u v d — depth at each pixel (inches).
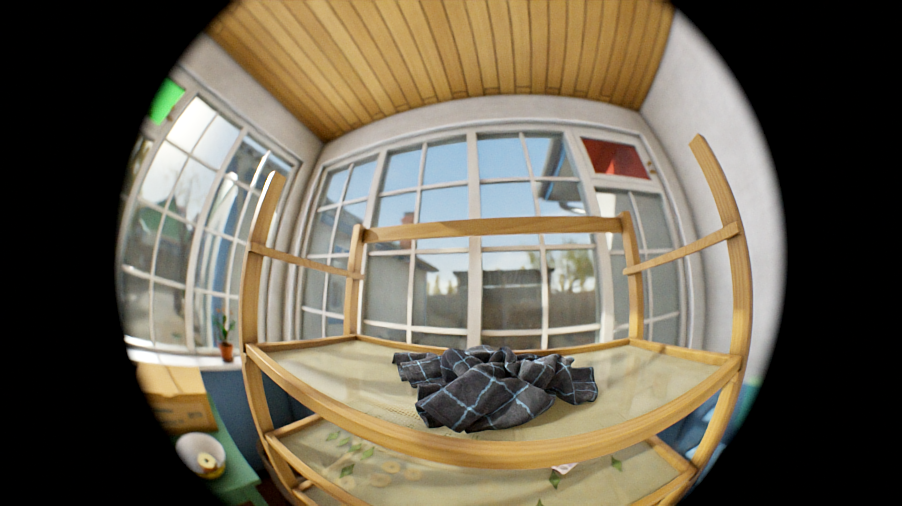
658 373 5.55
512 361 9.06
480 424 5.65
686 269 16.04
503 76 27.11
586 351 14.36
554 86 26.65
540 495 4.69
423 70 26.58
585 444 2.99
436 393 6.59
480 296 25.37
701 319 11.92
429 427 5.71
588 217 17.99
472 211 28.51
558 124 28.64
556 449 3.25
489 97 32.50
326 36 13.69
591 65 18.09
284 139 30.12
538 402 5.68
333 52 17.97
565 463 2.88
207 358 11.19
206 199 14.33
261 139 24.41
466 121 31.75
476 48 21.27
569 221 18.49
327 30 12.44
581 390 7.12
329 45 16.00
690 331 12.91
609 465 4.76
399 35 17.90
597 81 21.19
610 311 20.16
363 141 38.16
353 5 9.05
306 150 38.08
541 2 8.67
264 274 30.04
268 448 5.21
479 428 5.47
